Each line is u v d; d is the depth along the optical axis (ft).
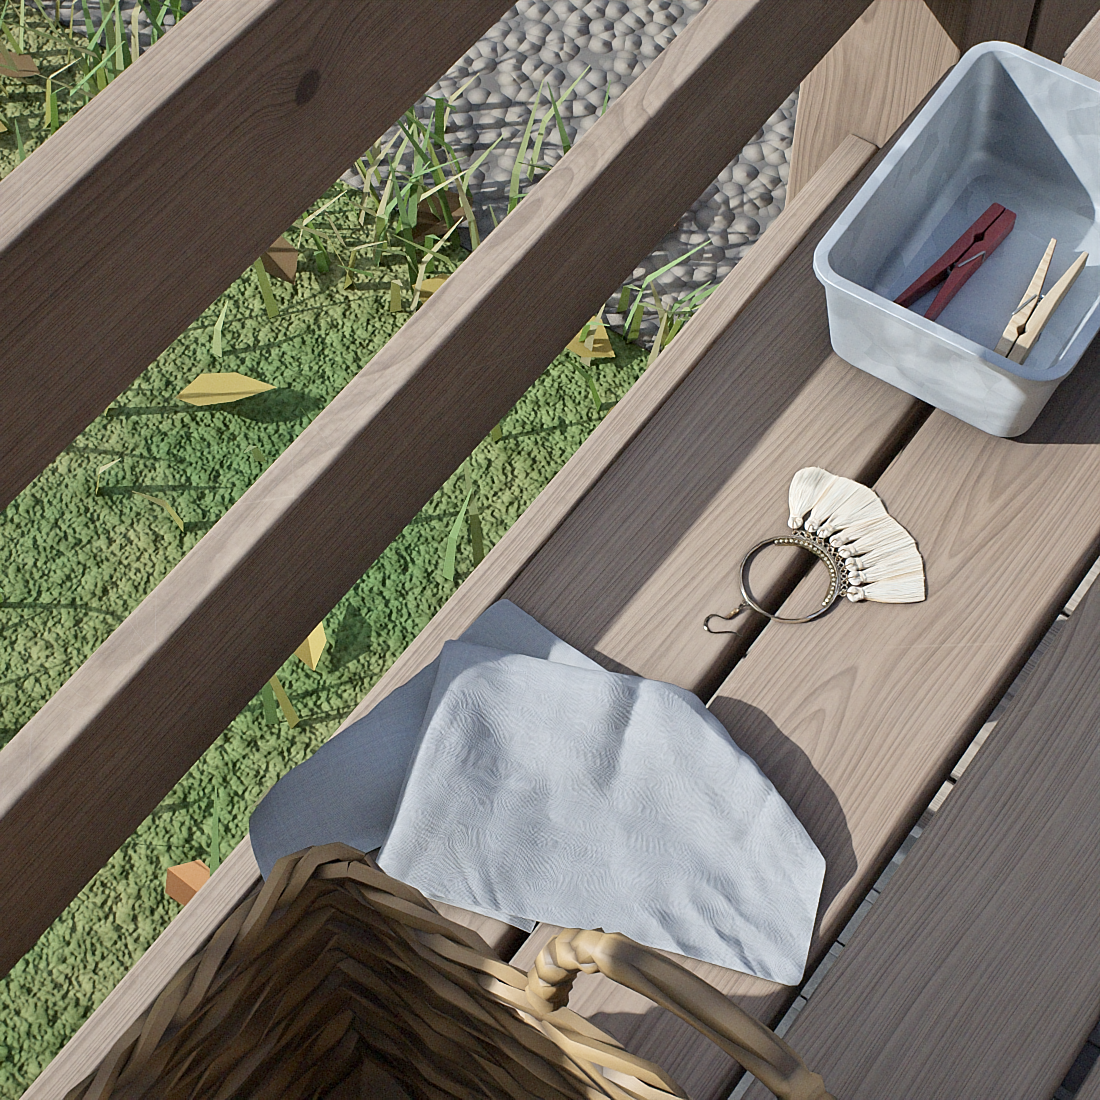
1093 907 2.581
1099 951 2.551
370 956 2.233
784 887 2.586
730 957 2.546
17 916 2.500
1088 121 3.050
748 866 2.601
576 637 2.783
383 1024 2.348
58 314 1.953
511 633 2.760
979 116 3.136
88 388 2.057
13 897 2.467
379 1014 2.317
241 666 2.670
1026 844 2.625
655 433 2.952
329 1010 2.329
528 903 2.582
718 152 3.161
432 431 2.798
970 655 2.765
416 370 2.671
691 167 3.099
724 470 2.919
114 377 2.086
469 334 2.741
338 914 2.200
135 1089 2.035
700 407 2.975
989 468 2.918
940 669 2.754
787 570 2.841
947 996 2.523
